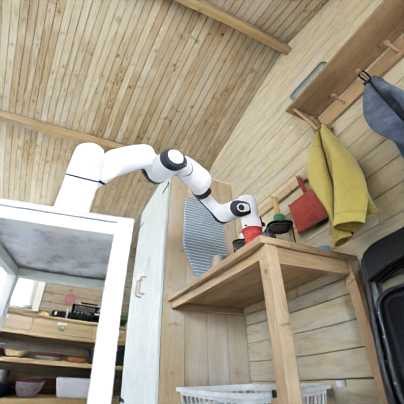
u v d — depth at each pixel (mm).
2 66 1864
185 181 1177
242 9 1808
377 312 720
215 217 1308
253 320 1474
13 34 1735
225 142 2648
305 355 1071
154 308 1434
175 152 1043
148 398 1132
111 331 421
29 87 2013
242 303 1466
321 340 1026
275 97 2002
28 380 1813
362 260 876
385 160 1012
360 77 1151
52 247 674
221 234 1833
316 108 1429
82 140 2332
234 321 1504
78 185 797
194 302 1423
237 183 2176
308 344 1077
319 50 1620
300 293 1203
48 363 1920
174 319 1362
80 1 1672
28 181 2613
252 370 1324
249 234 979
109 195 2883
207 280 1112
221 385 1194
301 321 1162
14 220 501
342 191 888
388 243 802
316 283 1138
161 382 1126
